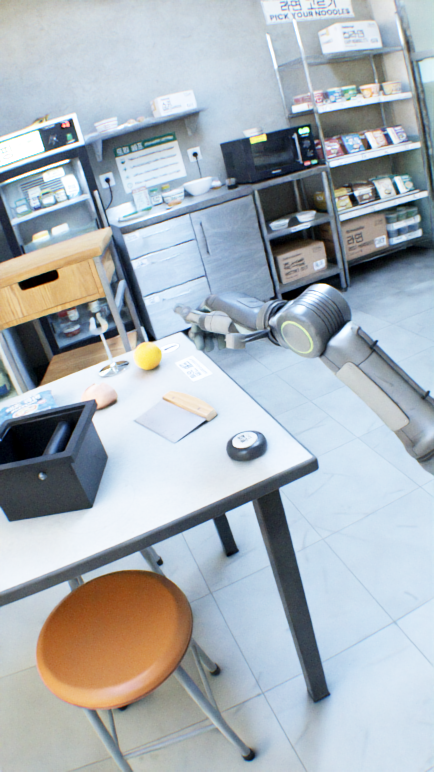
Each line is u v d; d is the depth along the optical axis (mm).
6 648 1483
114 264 2254
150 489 799
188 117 3216
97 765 1077
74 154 2560
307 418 2274
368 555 1508
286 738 1060
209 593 1534
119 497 799
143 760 1075
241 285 3230
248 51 3195
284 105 3383
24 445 904
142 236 2896
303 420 2268
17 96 2808
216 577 1587
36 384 3336
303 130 3080
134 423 1004
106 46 2874
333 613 1356
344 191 3508
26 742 1160
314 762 988
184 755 1072
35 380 3362
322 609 1378
